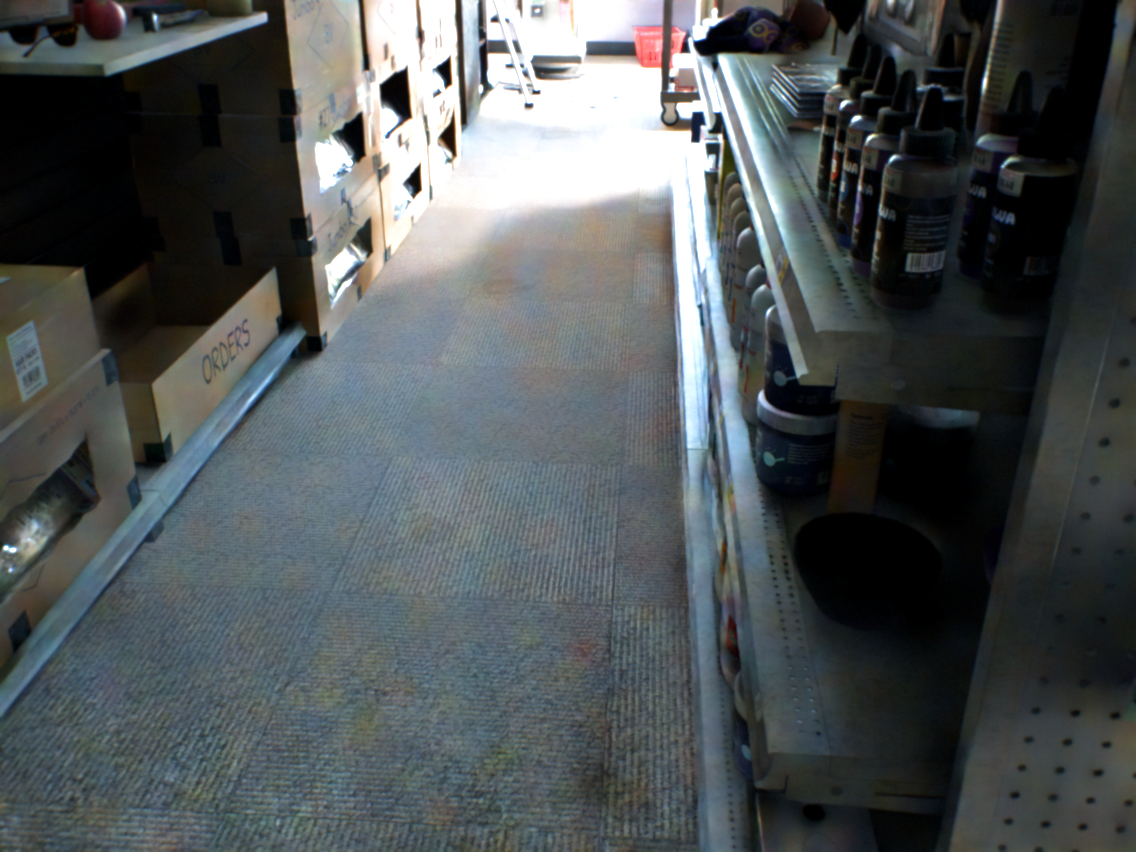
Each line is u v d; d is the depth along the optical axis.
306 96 2.635
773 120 1.237
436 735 1.558
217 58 2.526
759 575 1.006
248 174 2.632
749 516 1.100
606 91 6.499
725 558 1.557
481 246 3.685
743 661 0.940
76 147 2.406
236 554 1.978
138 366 2.488
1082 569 0.667
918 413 1.104
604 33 7.812
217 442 2.229
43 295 1.639
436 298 3.216
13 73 1.746
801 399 1.085
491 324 3.026
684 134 5.373
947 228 0.648
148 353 2.557
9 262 2.169
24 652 1.571
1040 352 0.646
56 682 1.662
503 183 4.472
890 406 1.118
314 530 2.052
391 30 3.452
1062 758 0.735
